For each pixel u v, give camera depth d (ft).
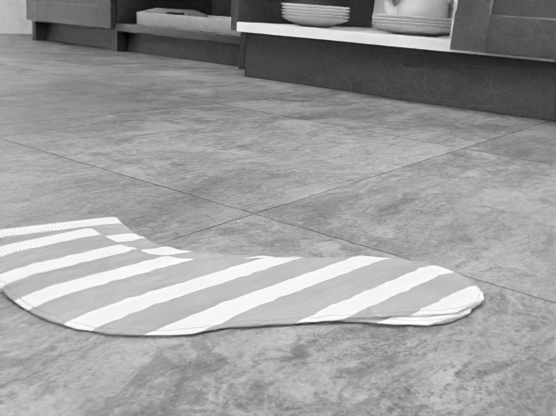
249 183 1.909
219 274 1.212
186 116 2.962
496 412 0.867
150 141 2.384
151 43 6.137
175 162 2.098
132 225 1.486
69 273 1.170
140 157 2.132
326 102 3.746
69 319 1.019
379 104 3.819
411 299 1.162
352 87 4.311
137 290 1.121
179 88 3.908
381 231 1.565
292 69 4.568
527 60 3.622
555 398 0.910
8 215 1.495
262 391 0.878
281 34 4.370
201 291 1.135
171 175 1.937
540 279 1.336
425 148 2.611
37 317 1.035
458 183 2.082
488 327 1.109
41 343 0.959
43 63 4.765
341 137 2.719
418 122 3.255
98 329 0.999
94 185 1.780
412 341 1.042
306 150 2.417
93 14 6.254
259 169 2.083
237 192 1.808
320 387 0.897
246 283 1.181
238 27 4.576
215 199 1.729
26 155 2.054
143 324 1.017
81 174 1.880
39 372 0.886
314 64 4.453
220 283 1.173
